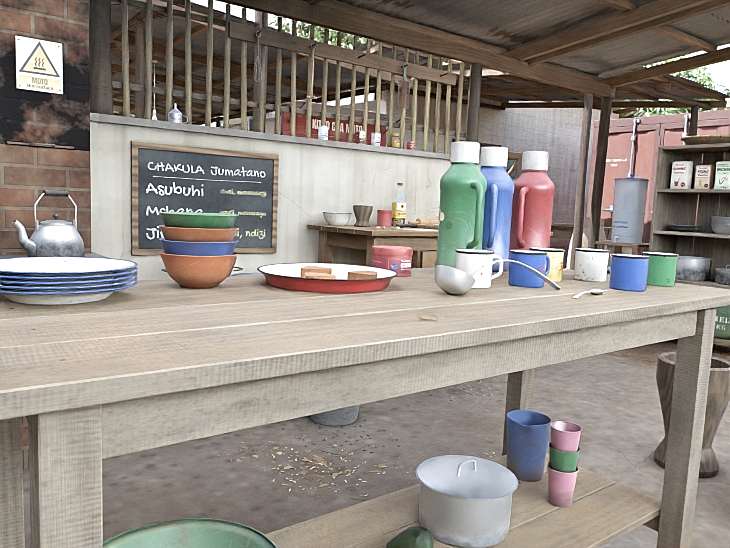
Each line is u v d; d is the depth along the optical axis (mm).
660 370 2373
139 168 2981
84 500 638
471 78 4406
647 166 10050
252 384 763
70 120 2455
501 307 1114
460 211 1582
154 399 689
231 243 1179
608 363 4011
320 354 739
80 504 636
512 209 1829
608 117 5440
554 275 1529
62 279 915
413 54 9563
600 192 5512
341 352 757
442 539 1382
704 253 4825
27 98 2355
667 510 1575
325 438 2533
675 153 4812
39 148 2400
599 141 5483
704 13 4106
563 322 1038
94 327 803
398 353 815
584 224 7491
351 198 3785
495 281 1504
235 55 7271
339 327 875
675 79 7415
